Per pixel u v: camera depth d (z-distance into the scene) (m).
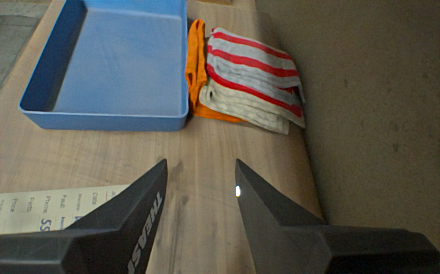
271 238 0.080
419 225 0.198
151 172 0.106
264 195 0.090
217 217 0.289
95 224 0.071
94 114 0.280
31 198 0.262
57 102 0.326
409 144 0.211
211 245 0.271
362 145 0.269
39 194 0.265
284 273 0.072
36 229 0.248
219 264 0.263
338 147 0.310
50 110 0.318
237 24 0.497
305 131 0.396
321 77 0.355
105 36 0.407
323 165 0.341
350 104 0.291
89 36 0.401
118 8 0.440
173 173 0.307
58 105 0.324
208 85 0.329
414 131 0.207
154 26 0.442
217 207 0.295
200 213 0.288
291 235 0.066
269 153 0.348
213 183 0.310
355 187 0.276
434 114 0.190
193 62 0.309
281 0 0.515
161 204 0.111
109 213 0.076
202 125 0.353
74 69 0.360
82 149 0.302
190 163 0.319
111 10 0.440
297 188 0.327
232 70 0.349
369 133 0.259
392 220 0.225
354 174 0.279
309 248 0.057
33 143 0.295
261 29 0.503
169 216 0.280
